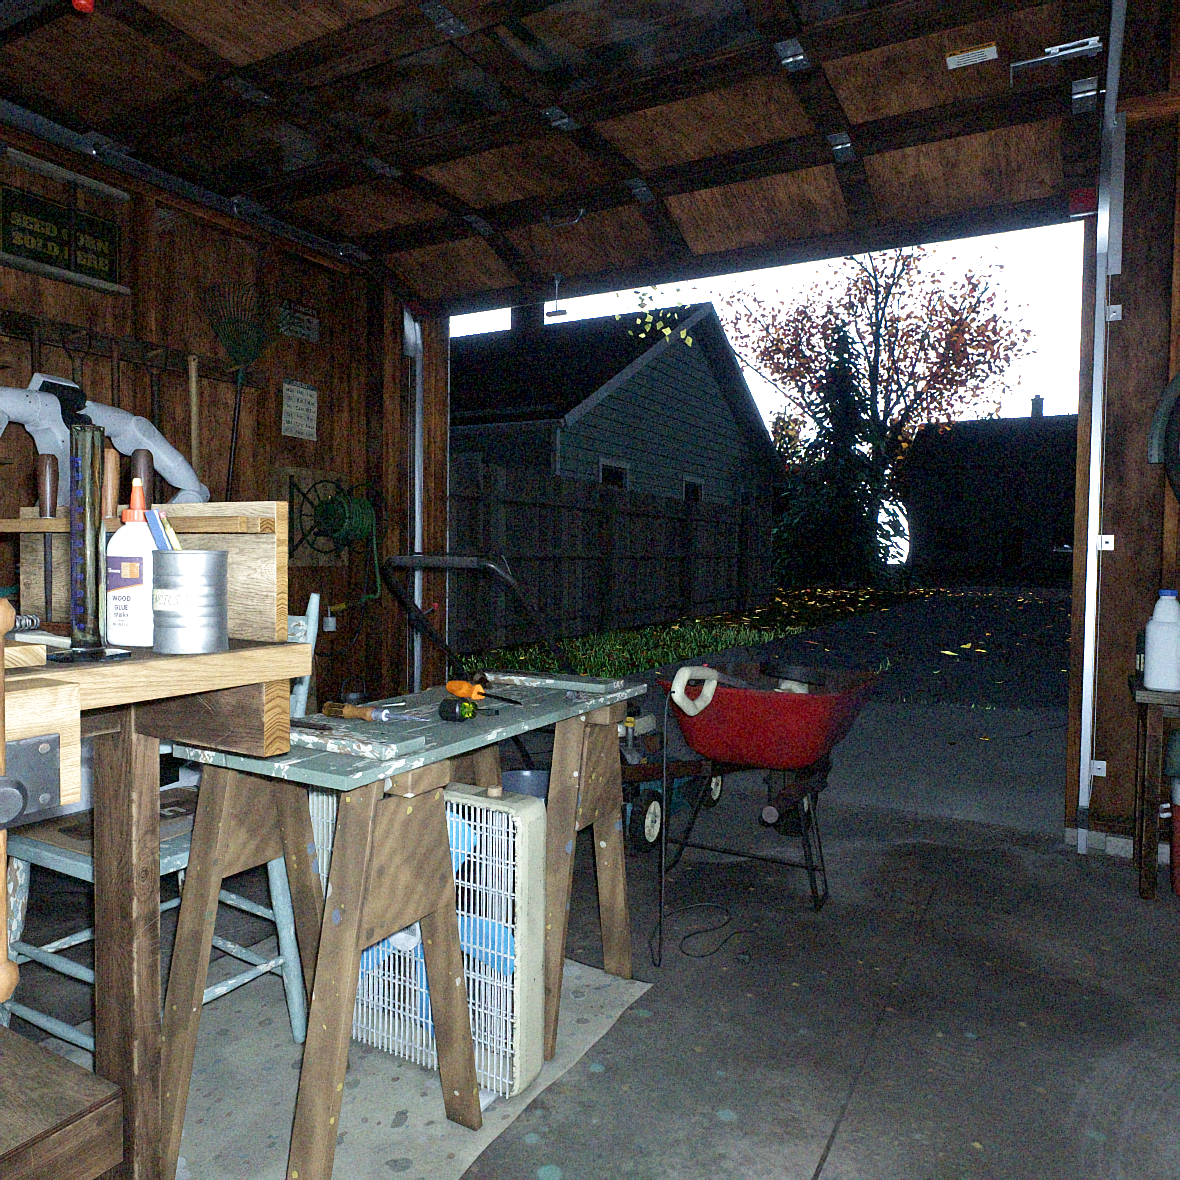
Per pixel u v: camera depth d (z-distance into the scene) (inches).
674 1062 64.61
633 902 94.00
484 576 311.44
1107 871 105.06
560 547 362.82
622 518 412.44
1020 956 82.46
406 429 173.00
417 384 164.55
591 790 68.37
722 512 526.95
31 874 89.06
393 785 48.16
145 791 44.14
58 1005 71.39
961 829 120.49
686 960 80.77
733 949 83.14
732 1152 54.98
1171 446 97.40
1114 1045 67.59
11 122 100.10
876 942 85.03
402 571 174.38
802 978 77.66
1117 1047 67.32
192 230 147.36
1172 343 107.58
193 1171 52.59
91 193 127.69
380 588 164.76
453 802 60.56
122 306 136.94
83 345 126.78
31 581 50.65
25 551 50.89
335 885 47.83
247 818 57.92
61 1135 41.87
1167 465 97.91
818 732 93.53
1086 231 111.79
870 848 112.23
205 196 123.54
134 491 38.71
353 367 174.94
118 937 44.49
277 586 40.60
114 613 38.41
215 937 72.12
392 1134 56.20
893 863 106.88
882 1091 61.43
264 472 159.30
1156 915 92.29
